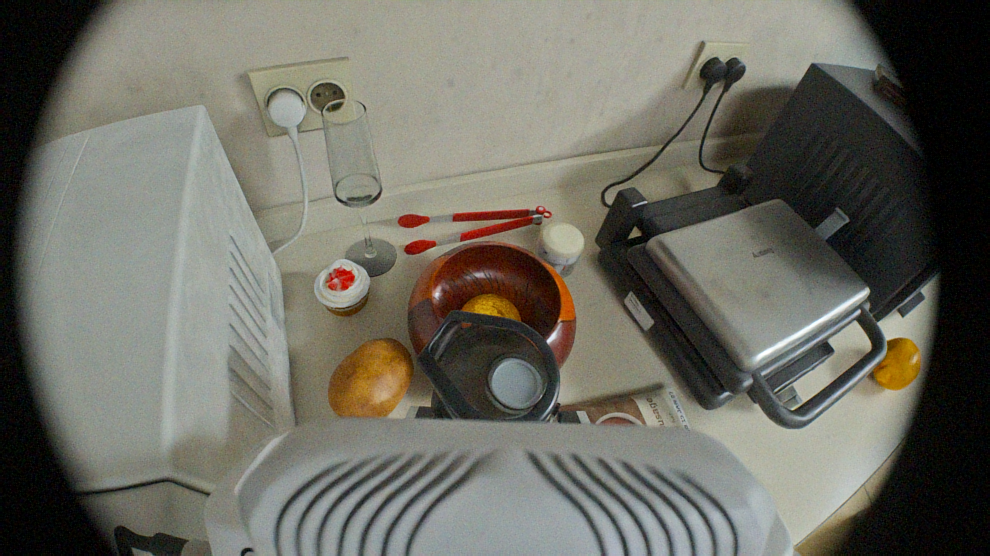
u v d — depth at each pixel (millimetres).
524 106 567
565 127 624
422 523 56
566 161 656
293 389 440
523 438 68
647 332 525
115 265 215
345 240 578
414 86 487
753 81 679
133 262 217
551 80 547
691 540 56
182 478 165
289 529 57
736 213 518
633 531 55
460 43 463
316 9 381
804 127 558
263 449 149
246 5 354
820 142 539
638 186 712
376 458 63
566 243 527
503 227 597
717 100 654
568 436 69
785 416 370
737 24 565
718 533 54
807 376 501
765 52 630
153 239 229
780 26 592
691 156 750
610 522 56
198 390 206
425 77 482
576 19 485
